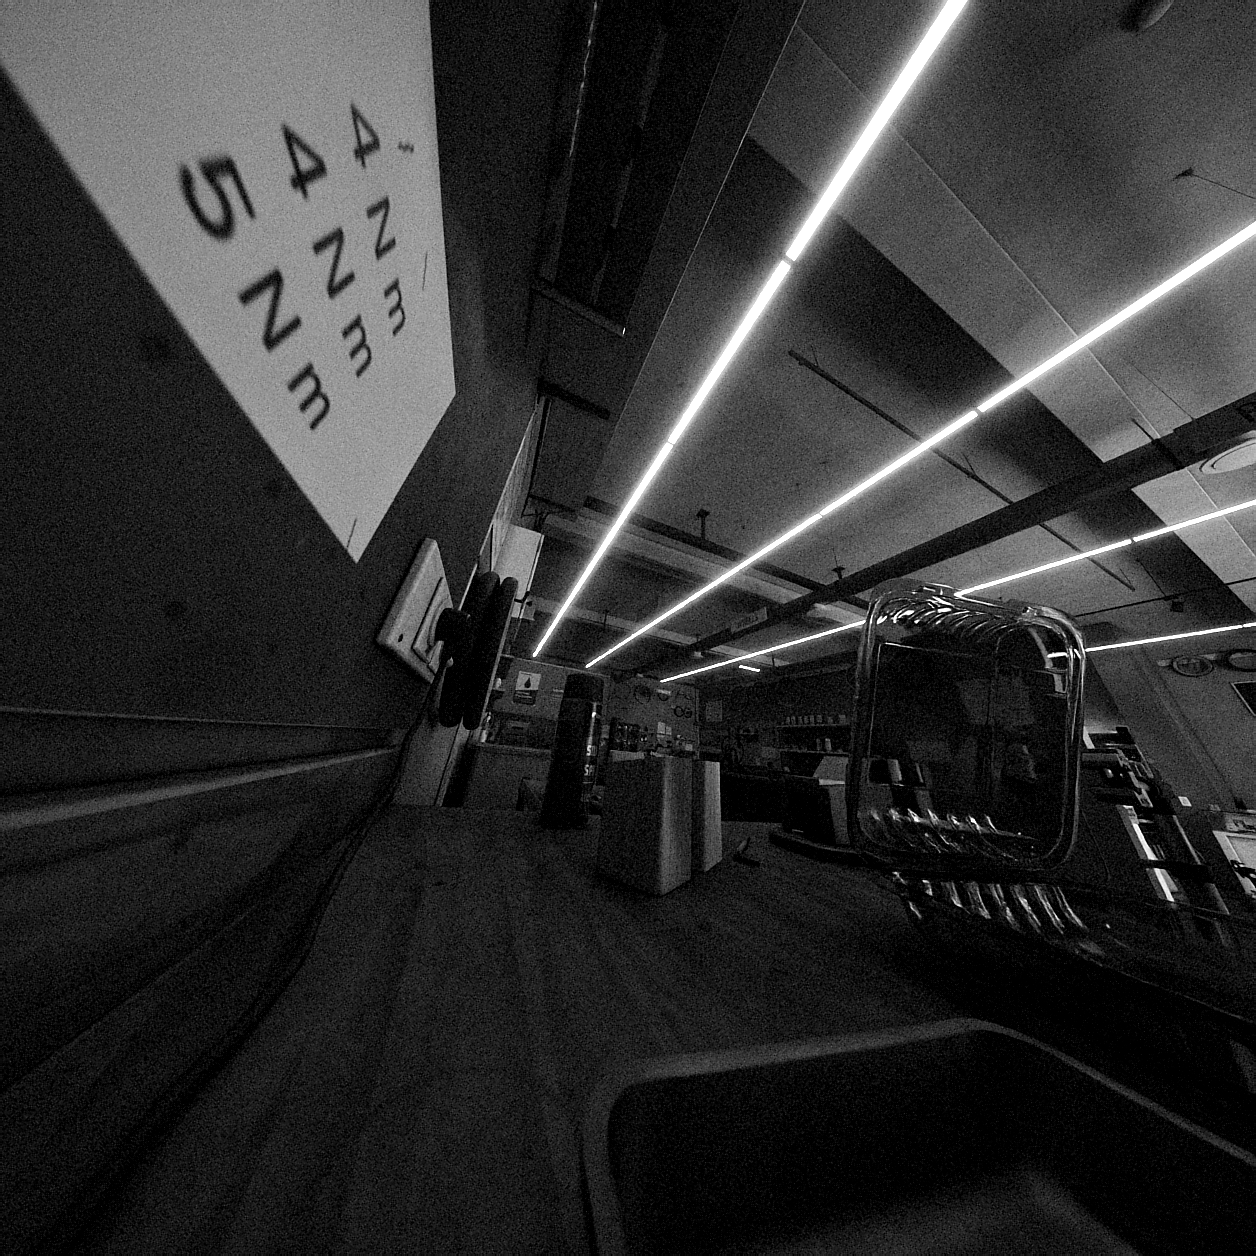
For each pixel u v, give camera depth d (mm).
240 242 80
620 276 394
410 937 151
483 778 1639
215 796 114
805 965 167
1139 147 1468
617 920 191
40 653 64
